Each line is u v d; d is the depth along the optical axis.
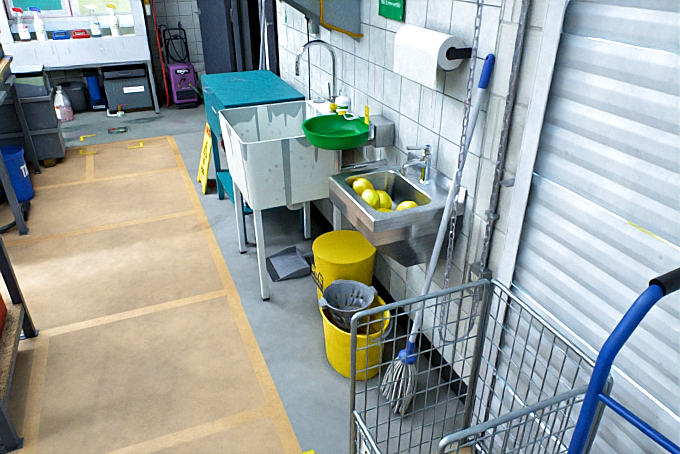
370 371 2.170
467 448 1.749
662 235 1.086
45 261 3.016
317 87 2.942
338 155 2.190
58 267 2.960
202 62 6.366
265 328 2.485
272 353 2.334
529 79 1.411
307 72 3.051
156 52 6.153
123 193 3.823
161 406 2.072
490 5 1.498
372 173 2.026
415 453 1.877
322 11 2.165
